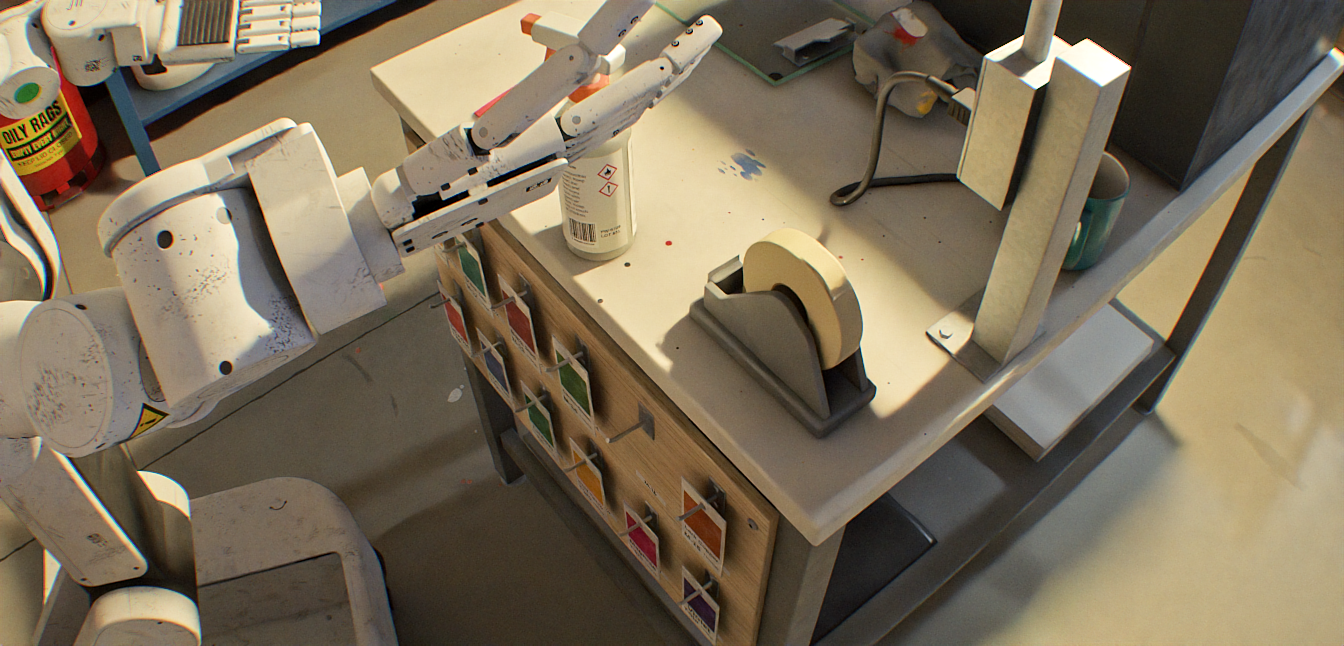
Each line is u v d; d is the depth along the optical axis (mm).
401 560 1688
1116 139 973
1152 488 1737
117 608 904
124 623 903
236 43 898
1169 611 1576
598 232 859
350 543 1296
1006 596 1619
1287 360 1918
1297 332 1968
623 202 846
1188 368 1913
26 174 2200
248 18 913
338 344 1993
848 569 1441
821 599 939
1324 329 1972
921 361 816
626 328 843
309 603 1374
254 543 1289
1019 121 633
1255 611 1557
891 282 871
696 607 1054
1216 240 2151
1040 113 630
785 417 784
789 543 826
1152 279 2071
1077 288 864
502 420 1618
